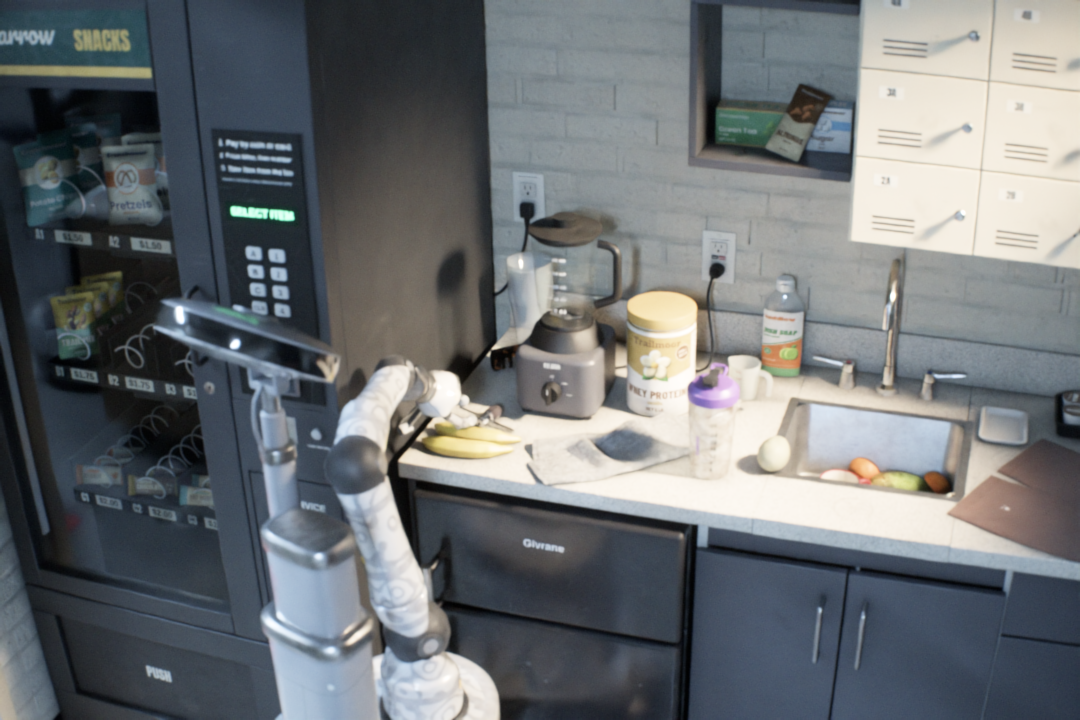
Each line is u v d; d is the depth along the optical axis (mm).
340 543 1999
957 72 2366
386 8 2401
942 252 2784
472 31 2799
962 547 2342
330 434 2475
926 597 2448
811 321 2932
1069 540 2335
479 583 2698
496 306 3185
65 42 2290
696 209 2921
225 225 2346
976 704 2515
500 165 3024
